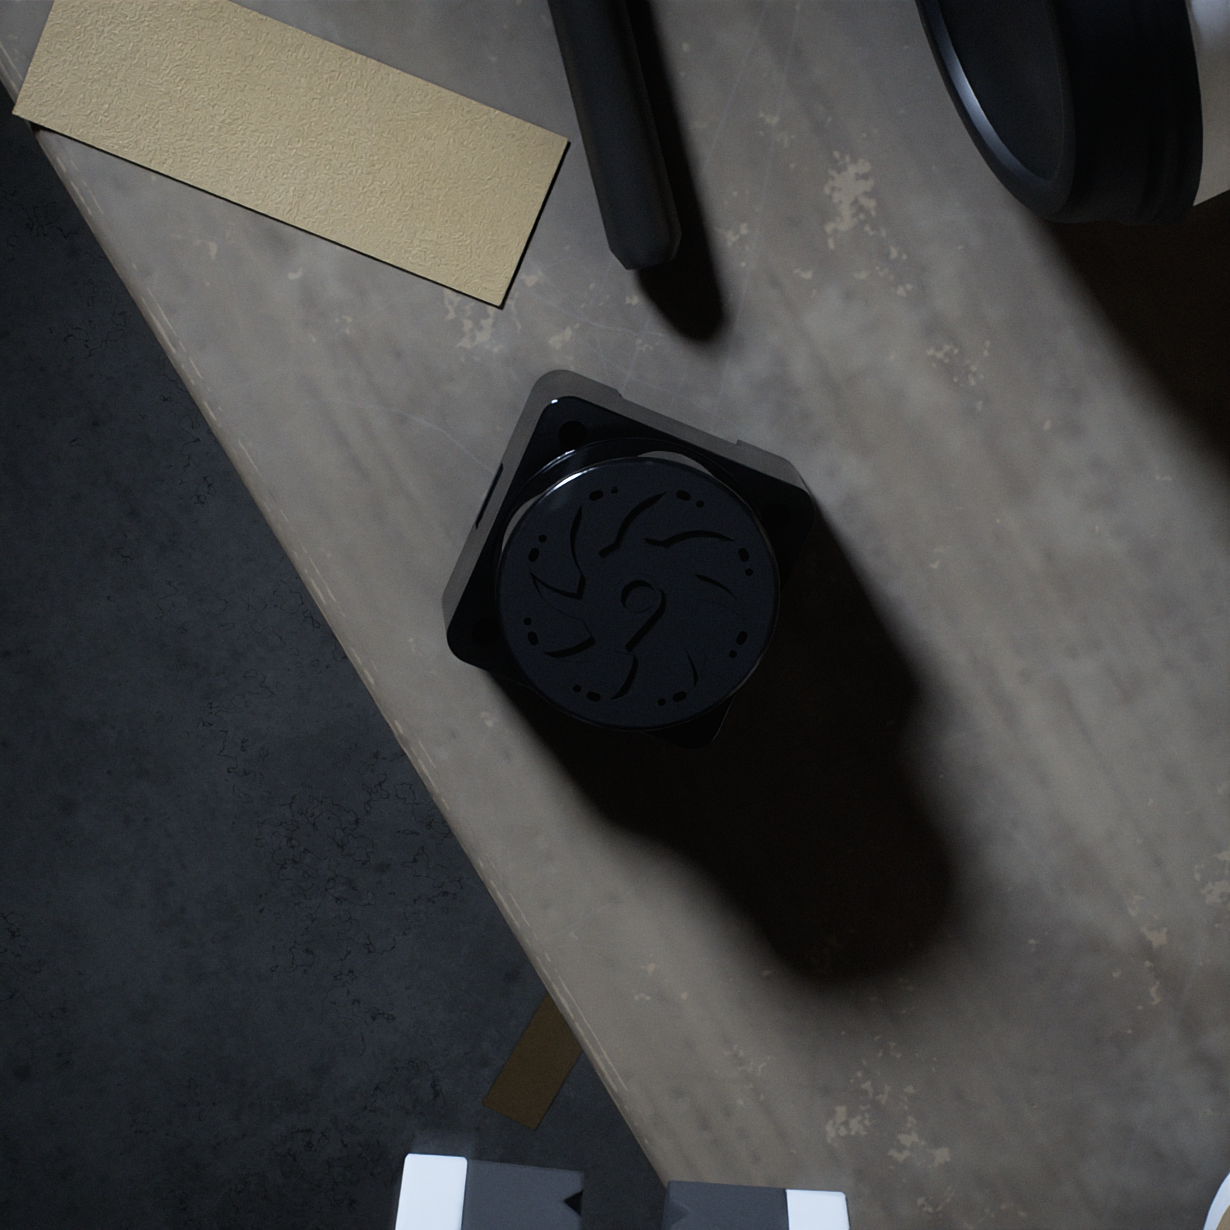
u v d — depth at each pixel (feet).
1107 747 1.583
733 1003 1.600
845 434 1.545
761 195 1.519
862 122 1.515
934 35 1.471
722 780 1.576
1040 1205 1.630
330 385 1.526
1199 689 1.580
